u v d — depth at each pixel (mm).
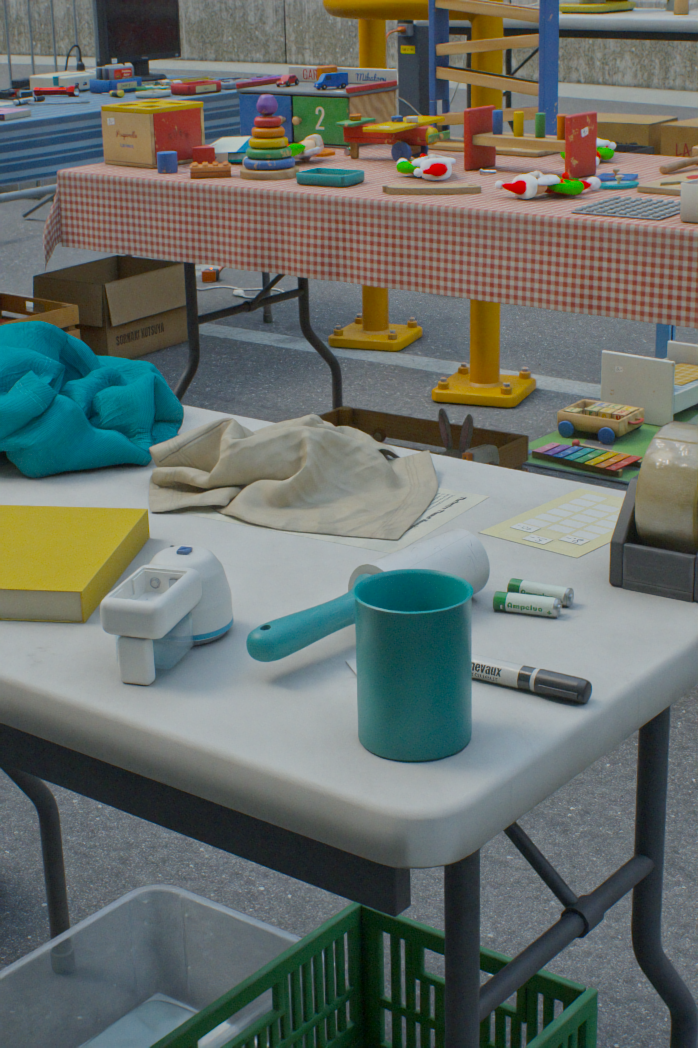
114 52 5422
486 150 3397
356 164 3503
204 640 1245
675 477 1298
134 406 1676
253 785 1079
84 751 1175
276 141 3318
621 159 3489
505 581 1354
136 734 1135
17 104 4848
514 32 6428
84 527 1419
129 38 5457
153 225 3408
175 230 3373
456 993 1230
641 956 1483
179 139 3547
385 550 1426
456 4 3596
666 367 4224
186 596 1200
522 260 2907
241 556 1421
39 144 4521
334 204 3120
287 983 1787
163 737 1120
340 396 4131
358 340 5136
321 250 3163
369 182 3259
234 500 1519
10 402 1616
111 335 5011
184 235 3362
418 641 1040
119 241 3475
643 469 1312
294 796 1059
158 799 1205
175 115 3525
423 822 1012
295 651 1191
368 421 3739
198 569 1234
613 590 1330
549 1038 1636
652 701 1196
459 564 1284
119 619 1170
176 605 1184
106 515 1446
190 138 3569
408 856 1020
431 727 1060
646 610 1291
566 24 6242
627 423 4161
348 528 1471
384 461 1578
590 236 2816
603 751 1149
